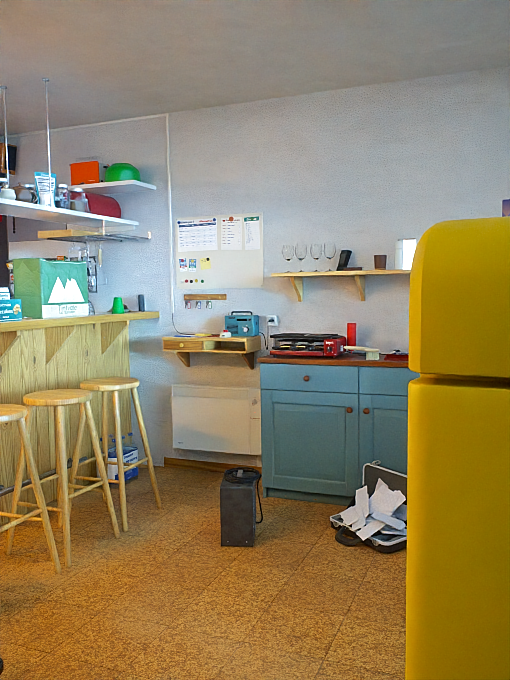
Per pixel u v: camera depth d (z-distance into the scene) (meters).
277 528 3.260
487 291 0.488
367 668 2.048
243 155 4.026
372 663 2.075
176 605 2.478
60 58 3.197
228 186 4.083
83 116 4.257
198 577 2.717
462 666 0.514
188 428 4.239
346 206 3.800
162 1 2.586
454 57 3.268
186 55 3.183
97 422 4.140
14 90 3.690
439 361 0.509
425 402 0.517
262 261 4.026
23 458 2.969
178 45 3.052
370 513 3.138
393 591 2.564
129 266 4.419
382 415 3.412
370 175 3.730
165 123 4.219
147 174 4.303
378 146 3.699
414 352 0.524
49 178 3.539
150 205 4.314
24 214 3.661
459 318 0.499
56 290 3.451
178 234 4.240
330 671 2.035
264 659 2.107
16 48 3.058
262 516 3.303
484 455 0.496
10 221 4.778
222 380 4.214
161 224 4.294
